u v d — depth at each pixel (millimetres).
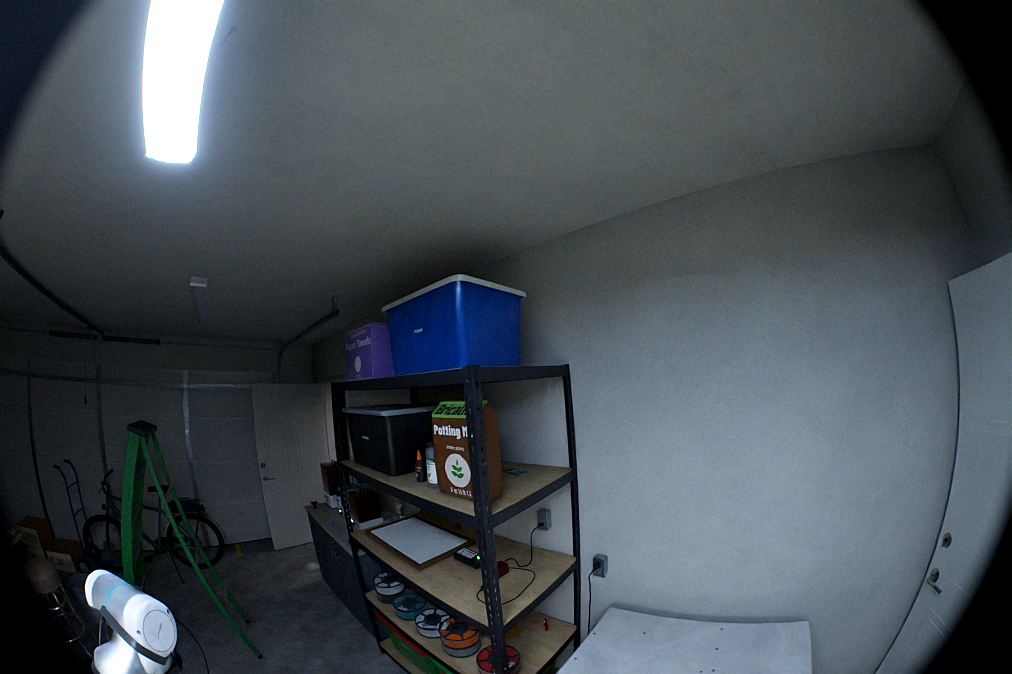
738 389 930
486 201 1127
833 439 664
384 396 2445
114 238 640
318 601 1855
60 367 1023
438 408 1163
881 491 477
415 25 408
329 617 1673
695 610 866
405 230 1281
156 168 487
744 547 812
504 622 831
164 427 2133
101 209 458
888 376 531
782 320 834
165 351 2310
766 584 706
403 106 628
